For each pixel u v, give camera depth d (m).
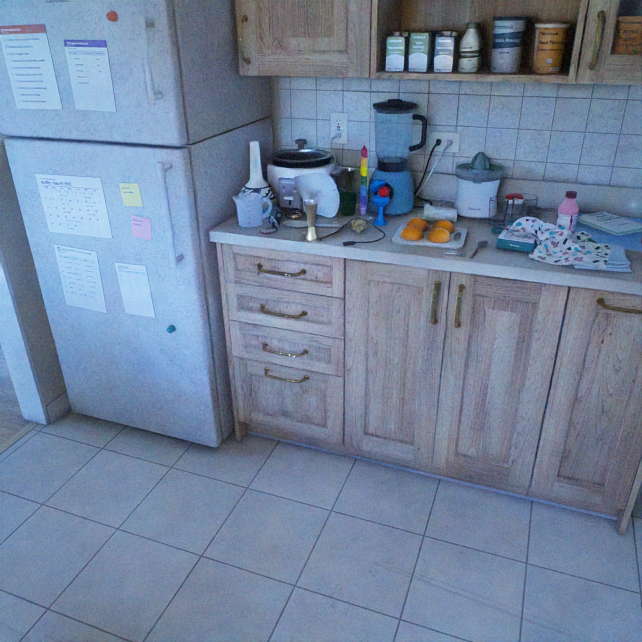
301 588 1.808
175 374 2.229
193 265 1.973
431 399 2.003
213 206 2.024
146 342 2.209
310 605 1.755
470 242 1.847
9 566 1.894
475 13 1.943
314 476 2.244
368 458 2.307
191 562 1.899
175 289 2.044
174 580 1.840
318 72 1.908
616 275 1.604
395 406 2.071
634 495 1.888
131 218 1.973
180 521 2.054
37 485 2.221
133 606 1.760
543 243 1.756
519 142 2.081
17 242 2.254
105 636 1.675
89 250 2.106
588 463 1.898
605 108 1.941
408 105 1.949
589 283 1.612
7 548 1.958
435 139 2.174
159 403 2.333
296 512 2.084
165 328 2.142
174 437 2.463
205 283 2.067
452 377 1.936
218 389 2.274
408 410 2.064
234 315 2.147
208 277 2.066
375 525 2.025
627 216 2.050
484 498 2.129
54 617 1.730
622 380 1.739
